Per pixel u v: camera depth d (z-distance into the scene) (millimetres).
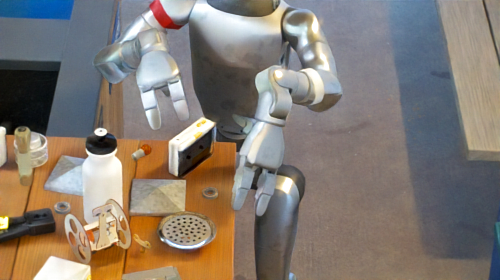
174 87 2734
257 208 2673
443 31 4195
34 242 2595
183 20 2957
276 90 2653
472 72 4000
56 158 2809
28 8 3788
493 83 3957
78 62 3247
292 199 3115
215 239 2622
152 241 2610
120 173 2588
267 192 2674
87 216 2631
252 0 2906
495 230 3572
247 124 2703
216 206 2702
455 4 4313
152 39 2810
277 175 3136
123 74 2961
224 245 2608
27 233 2598
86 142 2549
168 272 2525
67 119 3059
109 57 2918
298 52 2863
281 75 2670
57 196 2710
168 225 2616
